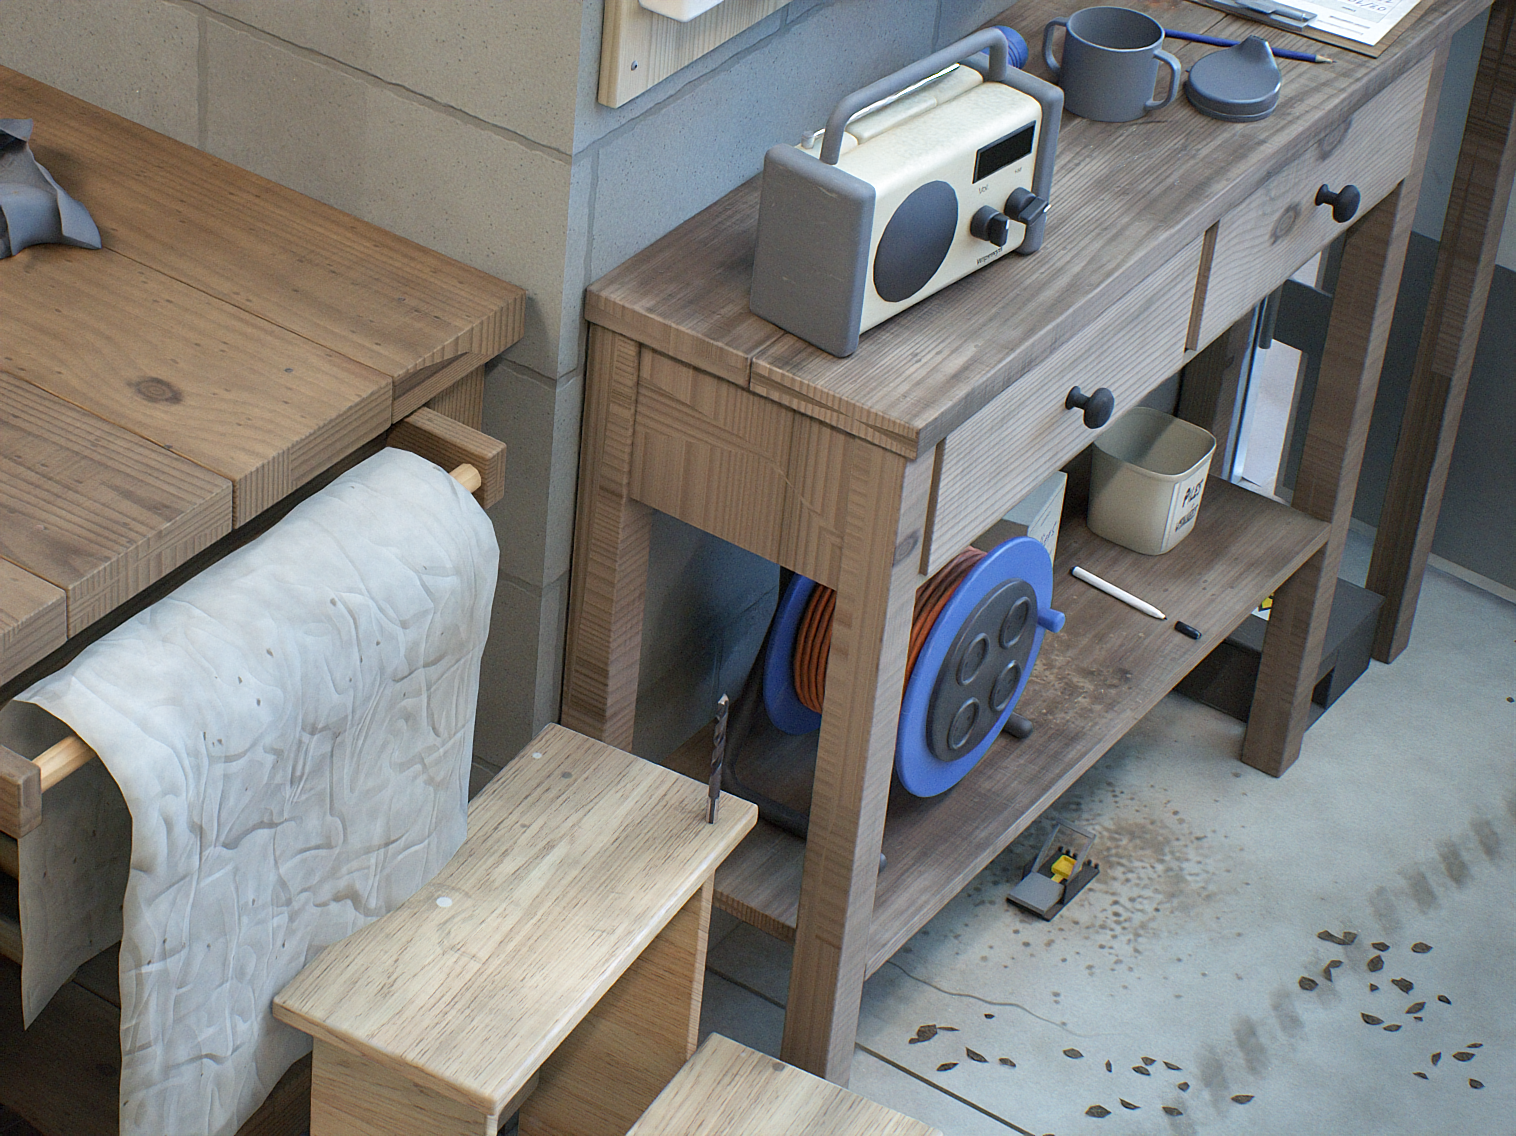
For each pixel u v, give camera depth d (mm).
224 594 2626
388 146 2926
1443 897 3696
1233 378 4006
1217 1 3331
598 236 2890
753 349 2833
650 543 3157
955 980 3564
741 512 2911
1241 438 4240
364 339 2820
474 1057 2728
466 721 2854
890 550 2827
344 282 2887
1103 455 3574
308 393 2755
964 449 2847
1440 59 3407
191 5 2993
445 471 2772
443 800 2864
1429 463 3869
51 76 3132
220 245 2924
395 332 2831
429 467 2772
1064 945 3612
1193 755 3866
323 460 2743
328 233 2947
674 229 2975
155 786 2521
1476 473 4054
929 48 3232
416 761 2806
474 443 2809
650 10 2788
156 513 2621
